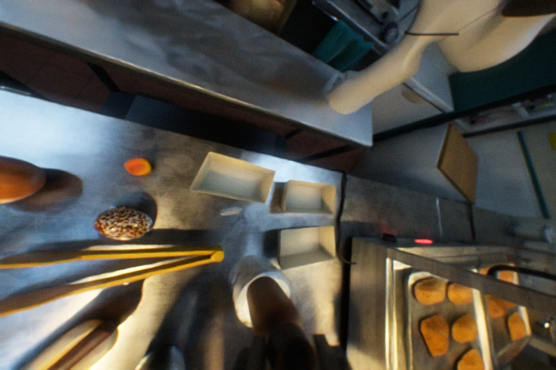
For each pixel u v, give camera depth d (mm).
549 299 198
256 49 486
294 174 423
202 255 296
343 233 455
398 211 593
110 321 208
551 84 1039
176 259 278
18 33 284
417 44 357
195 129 970
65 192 237
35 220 219
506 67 1234
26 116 235
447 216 757
